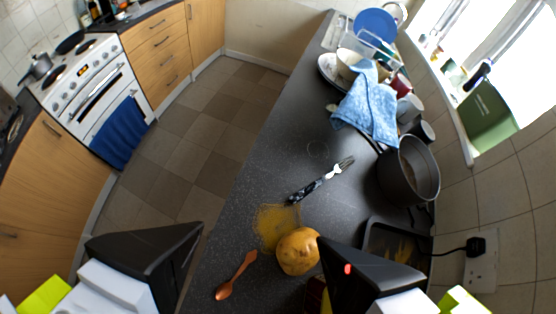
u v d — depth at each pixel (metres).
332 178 0.375
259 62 1.843
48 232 0.396
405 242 0.334
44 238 0.359
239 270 0.261
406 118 0.494
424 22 0.710
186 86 1.559
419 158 0.402
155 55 0.918
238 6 1.286
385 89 0.348
